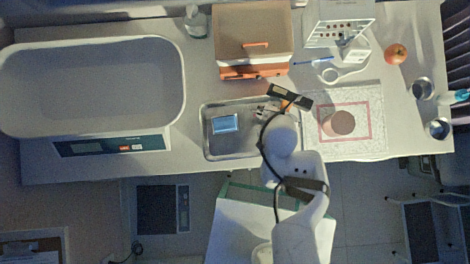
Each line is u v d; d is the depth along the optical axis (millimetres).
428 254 1609
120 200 1717
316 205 519
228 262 1025
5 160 905
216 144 943
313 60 944
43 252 788
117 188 1693
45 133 806
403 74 956
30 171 938
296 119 734
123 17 955
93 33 955
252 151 943
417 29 962
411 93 927
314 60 945
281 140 565
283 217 1032
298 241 478
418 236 1613
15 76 843
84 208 1329
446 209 1817
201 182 1815
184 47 955
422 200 1625
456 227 1813
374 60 957
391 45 908
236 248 1027
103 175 939
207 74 953
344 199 1816
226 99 911
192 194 1812
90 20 958
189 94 950
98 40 801
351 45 959
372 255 1804
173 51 818
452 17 1051
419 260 1609
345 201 1816
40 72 866
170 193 1762
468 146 1462
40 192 1049
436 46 960
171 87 859
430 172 1580
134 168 940
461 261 1806
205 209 1809
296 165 582
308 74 950
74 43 805
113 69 871
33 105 860
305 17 894
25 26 966
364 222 1812
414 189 1821
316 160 575
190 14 768
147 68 872
